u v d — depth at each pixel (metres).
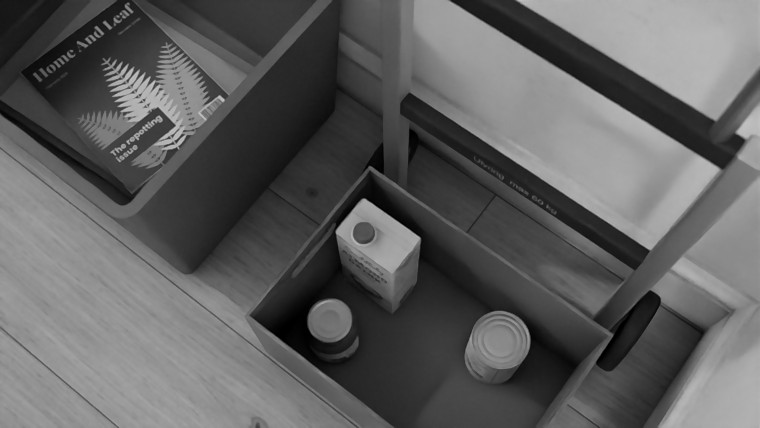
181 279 1.249
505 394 1.172
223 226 1.232
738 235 0.996
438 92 1.199
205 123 0.969
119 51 1.353
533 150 1.154
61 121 1.316
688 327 1.213
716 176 0.681
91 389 1.194
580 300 1.229
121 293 1.243
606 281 1.239
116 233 1.276
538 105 1.054
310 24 1.015
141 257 1.262
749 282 1.064
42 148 0.961
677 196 1.014
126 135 1.300
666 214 1.063
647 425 1.141
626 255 0.881
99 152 1.290
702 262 1.100
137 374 1.200
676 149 0.940
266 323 1.098
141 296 1.241
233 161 1.107
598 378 1.189
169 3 1.413
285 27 1.239
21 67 1.359
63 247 1.269
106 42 1.359
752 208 0.936
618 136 0.993
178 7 1.410
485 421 1.160
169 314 1.230
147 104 1.319
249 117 1.061
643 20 0.809
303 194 1.294
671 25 0.790
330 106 1.306
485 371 1.111
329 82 1.233
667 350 1.202
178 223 1.079
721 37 0.761
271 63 0.996
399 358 1.192
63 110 1.317
